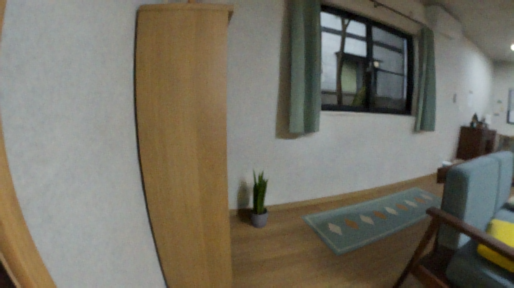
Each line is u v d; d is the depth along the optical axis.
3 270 0.094
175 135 0.592
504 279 0.355
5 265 0.097
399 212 1.716
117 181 0.415
